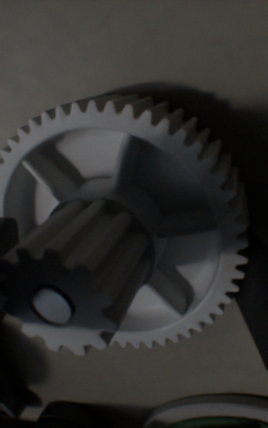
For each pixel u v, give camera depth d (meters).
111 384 0.158
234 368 0.133
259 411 0.131
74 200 0.095
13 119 0.119
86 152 0.103
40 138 0.094
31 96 0.114
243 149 0.101
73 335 0.077
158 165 0.098
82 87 0.108
